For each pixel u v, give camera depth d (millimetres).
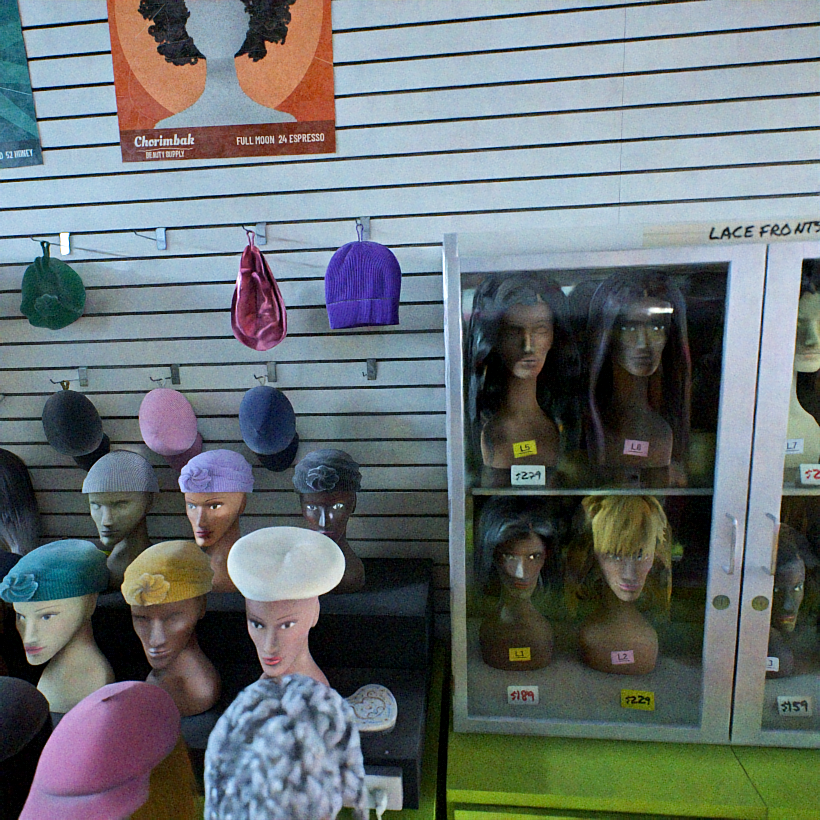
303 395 1584
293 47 1421
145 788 894
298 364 1570
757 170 1364
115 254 1568
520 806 1116
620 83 1361
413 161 1442
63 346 1633
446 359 1096
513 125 1403
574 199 1419
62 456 1697
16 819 971
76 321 1615
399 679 1307
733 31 1328
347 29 1407
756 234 999
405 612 1336
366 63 1424
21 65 1500
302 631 1116
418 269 1489
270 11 1412
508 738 1220
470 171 1432
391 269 1410
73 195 1550
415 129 1428
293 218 1499
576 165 1404
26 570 1151
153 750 921
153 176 1518
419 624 1328
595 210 1418
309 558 1145
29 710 1012
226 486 1388
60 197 1555
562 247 1037
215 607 1390
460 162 1431
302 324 1548
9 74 1507
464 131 1417
